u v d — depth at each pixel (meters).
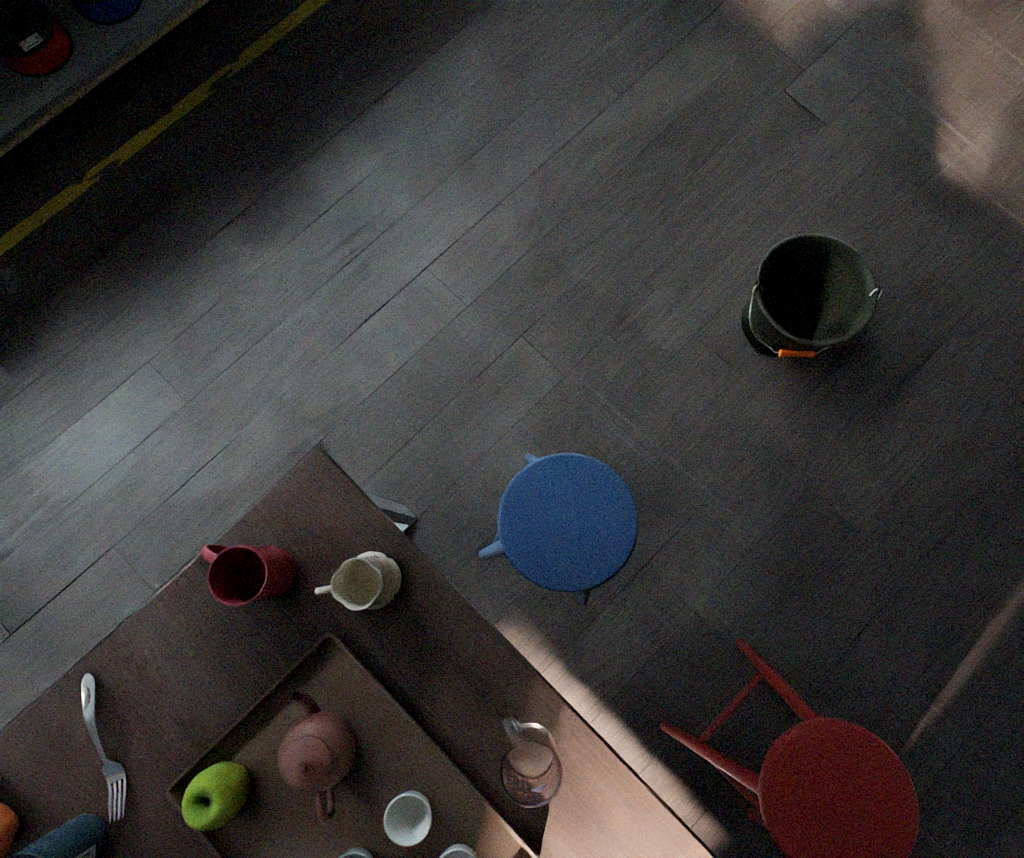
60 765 0.798
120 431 1.635
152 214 1.750
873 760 1.068
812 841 1.046
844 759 1.070
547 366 1.666
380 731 0.801
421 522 1.590
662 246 1.731
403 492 1.604
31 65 1.615
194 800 0.729
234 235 1.739
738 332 1.684
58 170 1.775
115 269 1.719
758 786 1.079
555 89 1.825
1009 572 1.565
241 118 1.807
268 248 1.731
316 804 0.725
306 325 1.689
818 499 1.600
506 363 1.668
